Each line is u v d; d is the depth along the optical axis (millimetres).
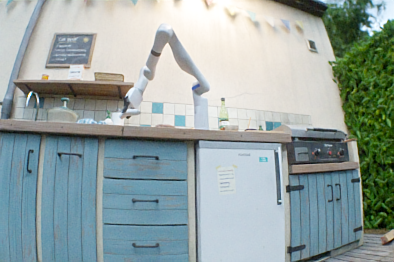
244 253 1161
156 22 2193
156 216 1147
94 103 1809
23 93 1695
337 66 2570
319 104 2428
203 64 2180
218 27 2357
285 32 2610
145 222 1125
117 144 1197
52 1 1992
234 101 2151
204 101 1401
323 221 1366
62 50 1876
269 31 2537
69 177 1089
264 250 1190
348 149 1683
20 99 1649
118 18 2108
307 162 1480
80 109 1768
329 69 2652
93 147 1161
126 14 2142
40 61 1805
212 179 1234
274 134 1394
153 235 1116
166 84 2035
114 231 1075
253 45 2404
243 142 1387
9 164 1010
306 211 1354
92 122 1175
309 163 1541
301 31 2708
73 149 1131
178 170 1239
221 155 1282
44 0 1897
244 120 2090
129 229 1096
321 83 2532
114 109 1838
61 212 1030
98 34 2012
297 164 1496
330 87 2562
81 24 1999
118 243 1062
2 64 1696
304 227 1321
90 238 1033
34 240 947
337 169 1479
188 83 2088
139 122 1861
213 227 1165
